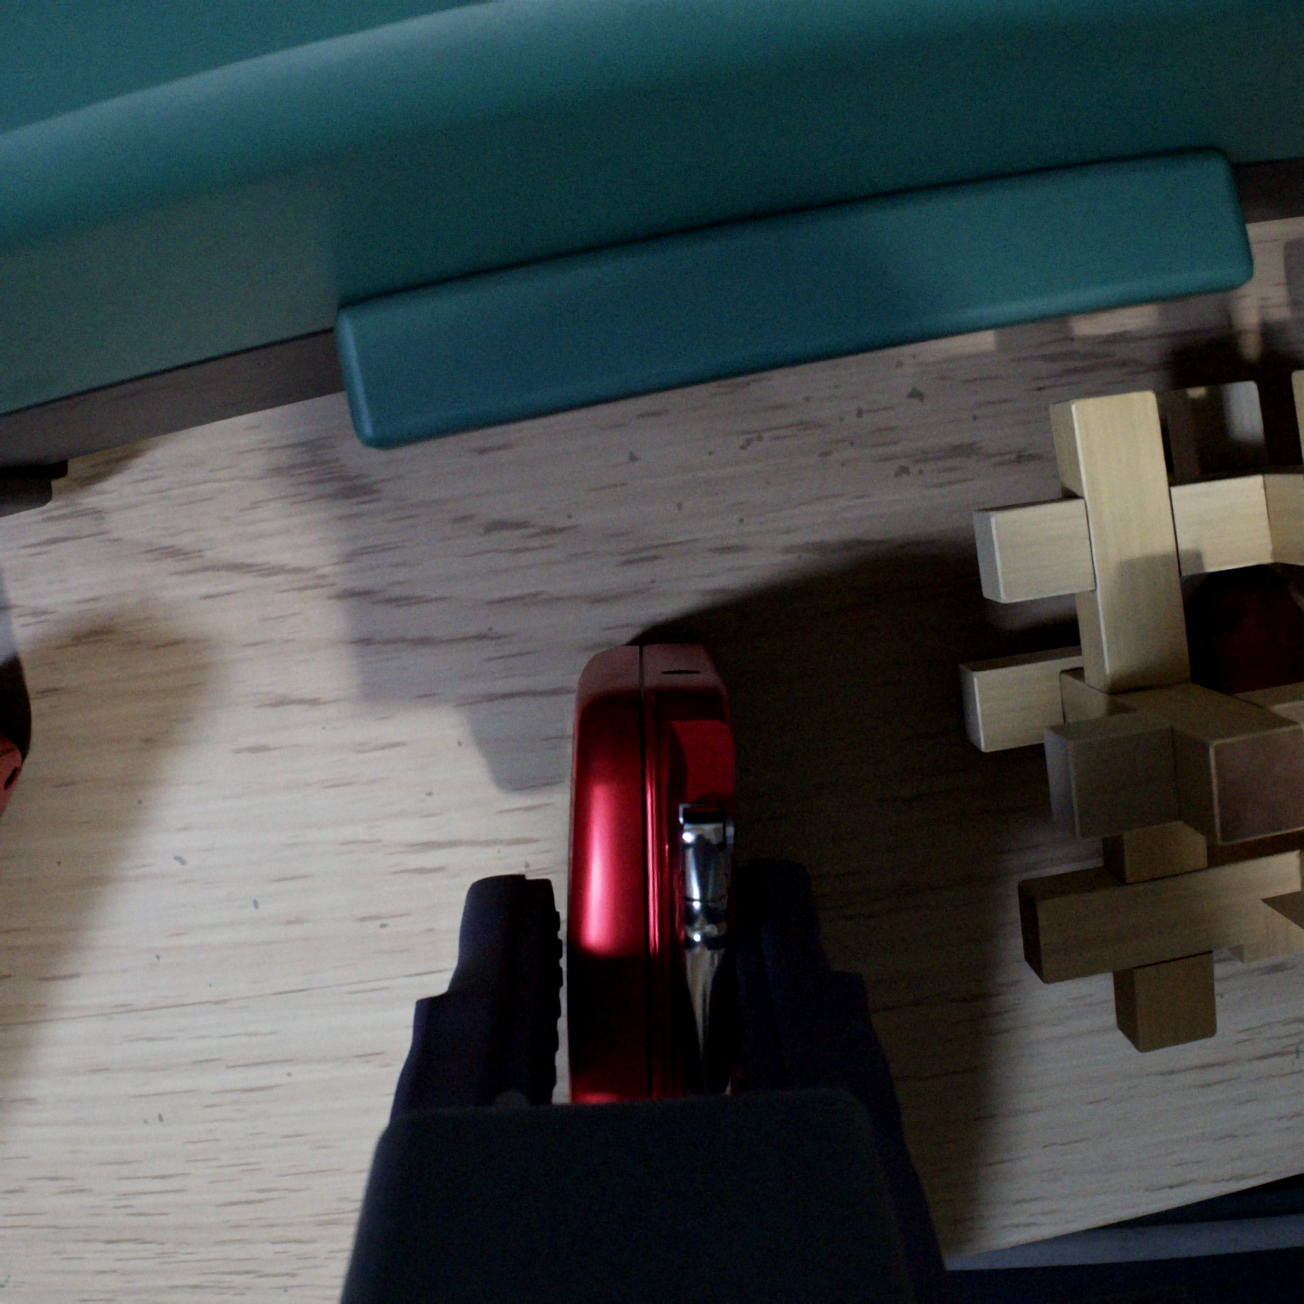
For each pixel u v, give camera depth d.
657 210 0.124
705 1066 0.185
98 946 0.260
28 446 0.190
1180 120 0.121
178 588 0.254
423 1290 0.080
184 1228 0.265
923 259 0.129
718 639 0.255
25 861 0.258
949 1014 0.262
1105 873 0.215
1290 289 0.250
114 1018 0.261
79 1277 0.266
